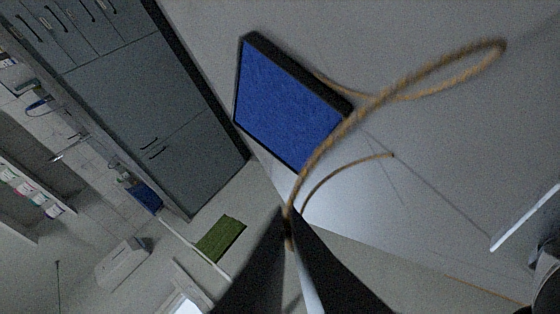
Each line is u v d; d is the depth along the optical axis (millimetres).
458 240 219
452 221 208
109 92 1589
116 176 2141
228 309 62
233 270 1445
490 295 862
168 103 1850
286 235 107
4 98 1648
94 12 1498
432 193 201
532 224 150
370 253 1169
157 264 1794
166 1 244
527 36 108
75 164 1939
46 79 1366
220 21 217
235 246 1595
